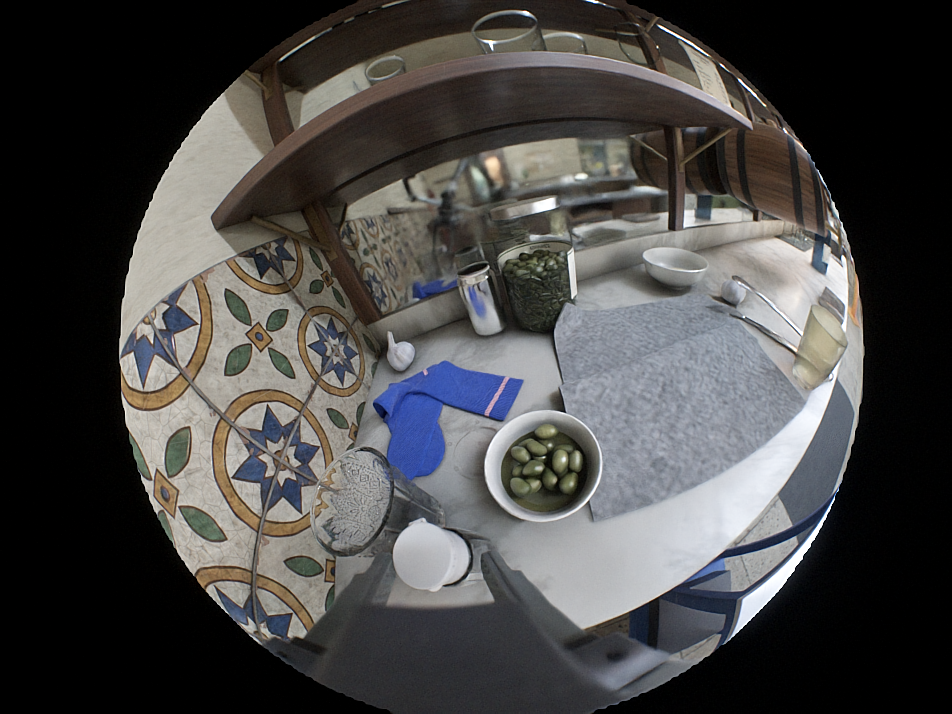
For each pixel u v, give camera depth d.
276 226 0.191
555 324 0.329
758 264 0.327
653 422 0.190
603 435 0.201
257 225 0.174
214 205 0.098
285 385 0.197
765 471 0.098
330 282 0.338
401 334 0.463
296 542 0.123
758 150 0.138
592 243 0.426
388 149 0.217
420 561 0.083
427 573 0.078
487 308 0.350
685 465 0.146
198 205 0.073
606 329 0.316
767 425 0.123
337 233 0.320
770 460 0.101
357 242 0.341
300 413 0.207
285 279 0.228
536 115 0.232
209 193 0.084
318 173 0.176
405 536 0.095
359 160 0.207
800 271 0.241
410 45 0.137
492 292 0.340
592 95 0.159
